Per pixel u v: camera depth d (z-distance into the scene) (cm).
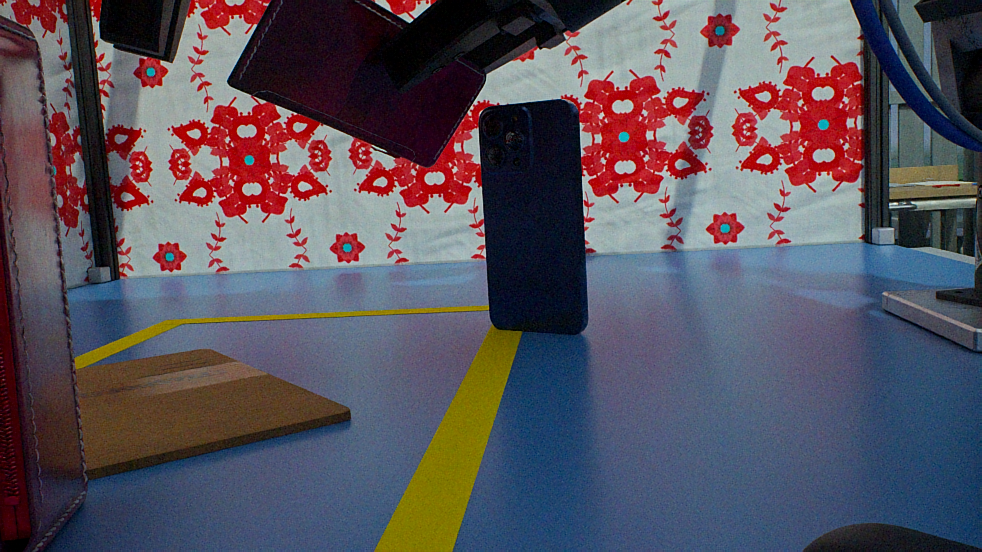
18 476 24.2
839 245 97.6
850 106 97.5
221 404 42.2
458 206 102.8
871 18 34.1
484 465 32.7
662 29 98.3
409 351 54.1
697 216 100.5
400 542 26.3
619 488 29.6
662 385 42.6
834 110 97.7
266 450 36.0
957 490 27.7
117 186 106.2
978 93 50.7
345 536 27.0
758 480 29.6
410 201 103.2
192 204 105.7
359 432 37.8
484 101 101.0
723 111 98.8
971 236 339.9
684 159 99.8
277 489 31.4
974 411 35.6
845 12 96.3
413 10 100.5
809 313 58.7
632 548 25.0
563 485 30.2
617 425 36.6
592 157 100.7
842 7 96.3
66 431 28.8
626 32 98.7
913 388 39.5
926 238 431.1
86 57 102.6
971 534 24.6
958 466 29.8
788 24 97.0
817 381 41.6
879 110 95.8
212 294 87.5
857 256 87.1
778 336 52.1
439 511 28.5
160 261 106.9
